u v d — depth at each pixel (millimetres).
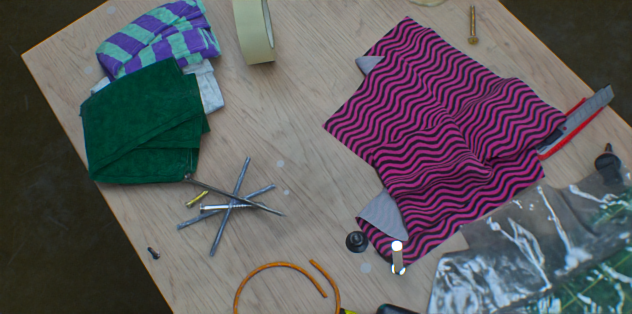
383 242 942
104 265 2011
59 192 2128
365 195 976
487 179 934
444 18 1081
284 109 1048
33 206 2119
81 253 2035
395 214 955
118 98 1016
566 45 2123
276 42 1100
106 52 1064
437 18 1082
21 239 2078
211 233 980
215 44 1065
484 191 954
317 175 997
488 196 951
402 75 1024
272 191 996
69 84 1117
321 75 1065
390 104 1016
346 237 952
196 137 1017
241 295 938
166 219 998
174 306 943
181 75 1045
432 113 1000
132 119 1008
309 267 943
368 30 1088
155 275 965
